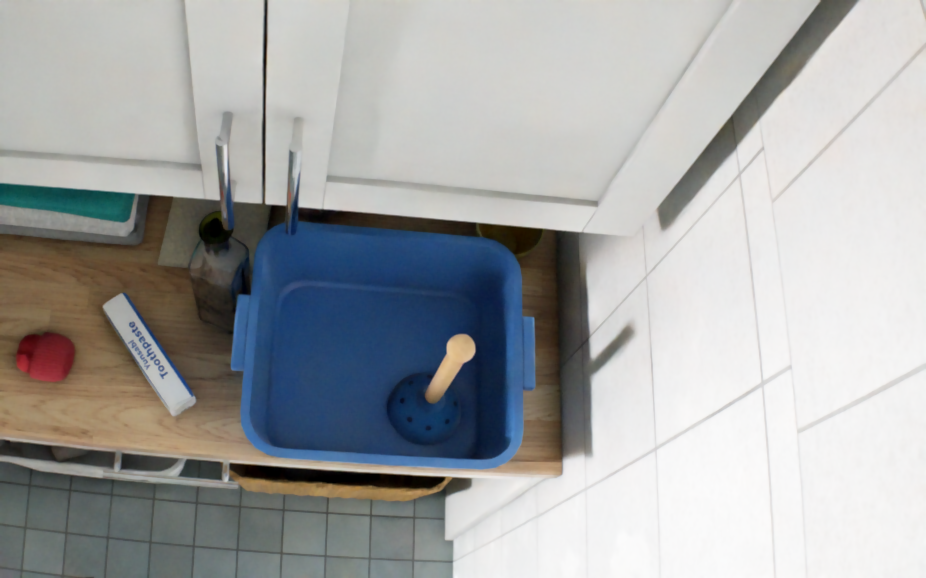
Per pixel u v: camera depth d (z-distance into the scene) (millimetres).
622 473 1105
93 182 936
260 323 1229
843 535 630
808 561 672
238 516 2096
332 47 731
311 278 1375
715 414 870
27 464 1893
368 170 931
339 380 1334
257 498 2120
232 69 757
